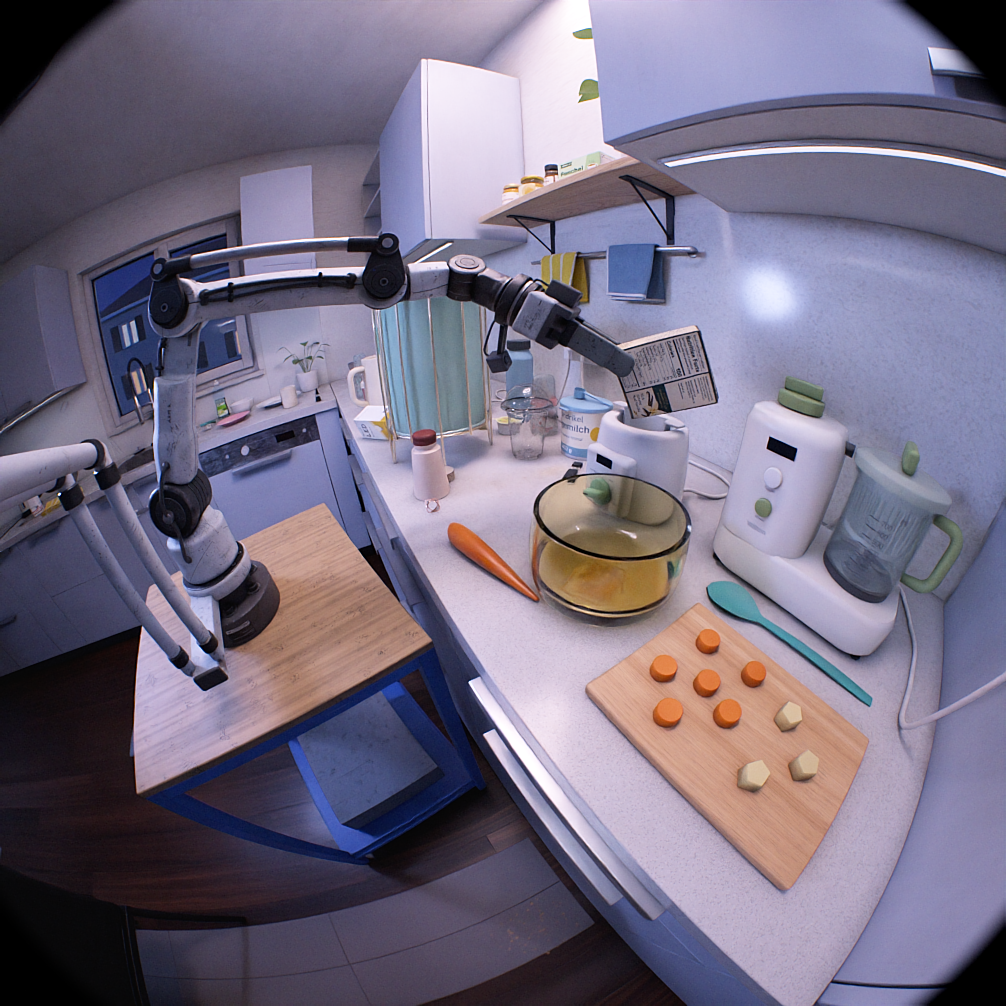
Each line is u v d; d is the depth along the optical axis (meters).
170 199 0.739
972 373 0.158
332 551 0.579
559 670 0.306
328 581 0.512
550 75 0.473
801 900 0.080
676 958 0.163
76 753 0.502
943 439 0.232
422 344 0.539
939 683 0.166
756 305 0.457
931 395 0.233
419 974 0.332
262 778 0.790
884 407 0.314
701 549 0.441
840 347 0.350
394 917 0.480
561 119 0.557
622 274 0.639
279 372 1.634
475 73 0.493
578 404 0.648
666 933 0.172
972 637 0.141
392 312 0.515
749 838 0.133
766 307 0.441
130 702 0.858
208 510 0.360
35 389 0.545
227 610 0.375
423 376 0.570
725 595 0.361
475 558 0.428
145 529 1.055
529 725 0.259
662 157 0.268
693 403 0.348
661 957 0.206
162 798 0.185
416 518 0.535
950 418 0.213
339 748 0.756
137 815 0.461
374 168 1.114
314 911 0.442
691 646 0.296
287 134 0.809
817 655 0.259
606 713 0.257
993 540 0.157
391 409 0.618
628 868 0.164
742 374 0.544
